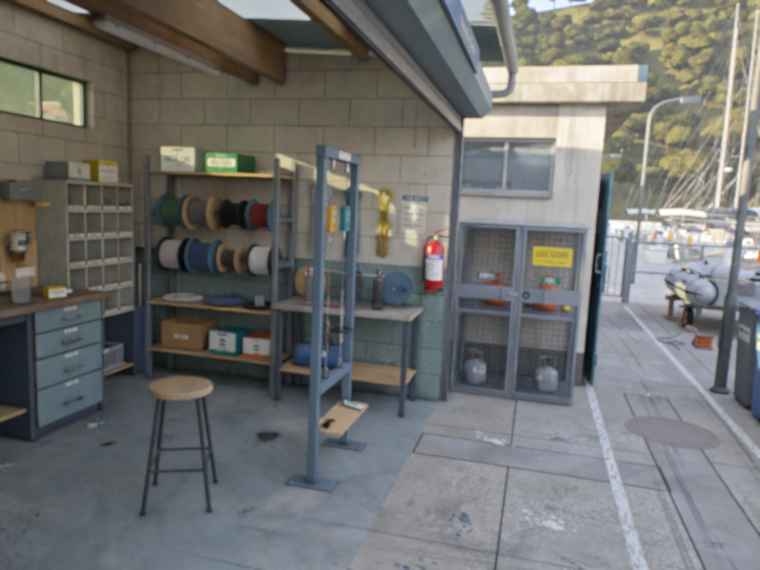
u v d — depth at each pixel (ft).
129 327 17.439
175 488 10.941
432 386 16.496
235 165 16.016
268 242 17.277
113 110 17.333
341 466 12.161
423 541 9.571
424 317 16.324
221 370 18.186
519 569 8.940
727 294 18.230
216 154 16.169
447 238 15.904
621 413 16.204
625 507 10.977
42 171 15.050
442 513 10.475
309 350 16.022
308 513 10.270
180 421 14.204
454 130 15.535
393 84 15.797
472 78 11.658
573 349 16.395
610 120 20.537
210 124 17.317
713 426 15.511
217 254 16.588
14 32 13.964
